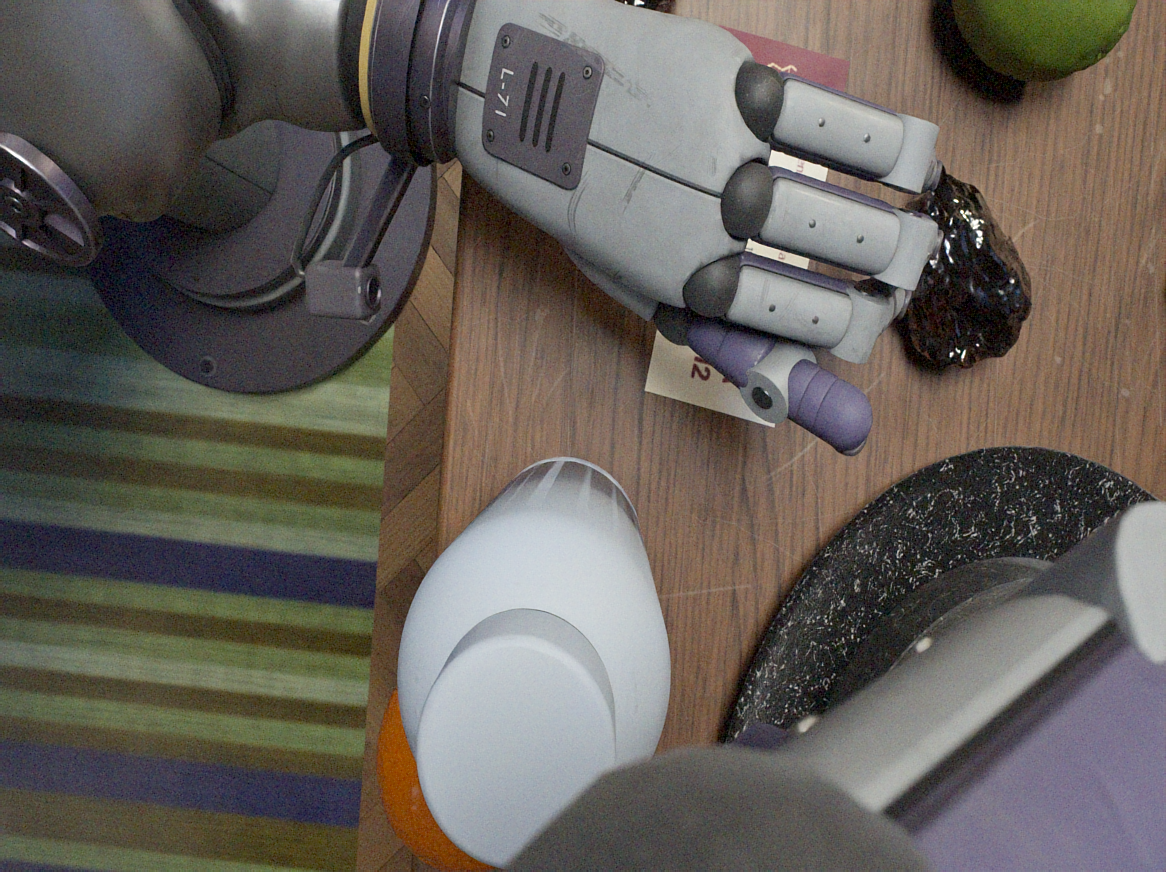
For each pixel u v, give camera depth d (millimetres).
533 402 375
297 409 1276
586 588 193
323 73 268
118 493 1283
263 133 1069
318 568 1283
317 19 260
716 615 378
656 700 199
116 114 232
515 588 191
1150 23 367
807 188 240
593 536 206
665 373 374
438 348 1275
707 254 242
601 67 244
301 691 1290
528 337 375
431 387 1277
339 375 1273
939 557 373
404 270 1220
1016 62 334
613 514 258
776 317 253
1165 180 369
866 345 262
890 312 276
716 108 231
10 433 1282
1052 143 369
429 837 308
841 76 369
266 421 1277
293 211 1126
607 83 244
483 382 375
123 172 242
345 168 1163
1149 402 372
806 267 371
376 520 1282
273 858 1299
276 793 1295
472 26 267
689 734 380
